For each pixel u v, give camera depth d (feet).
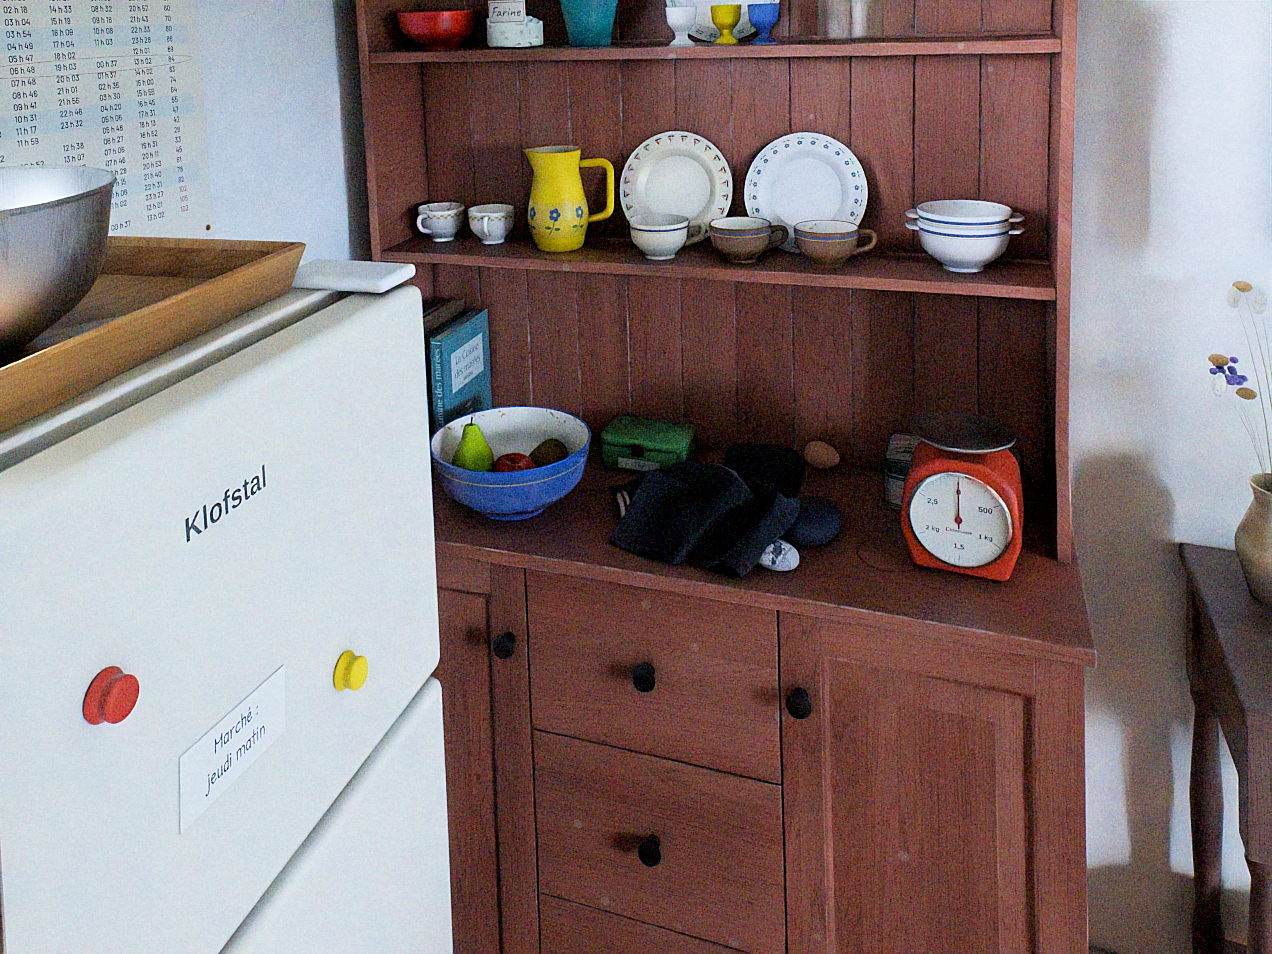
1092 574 5.713
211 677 2.217
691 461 5.559
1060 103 4.810
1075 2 4.732
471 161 6.529
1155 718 5.710
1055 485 4.984
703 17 5.789
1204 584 5.126
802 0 5.721
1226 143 5.229
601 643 5.121
